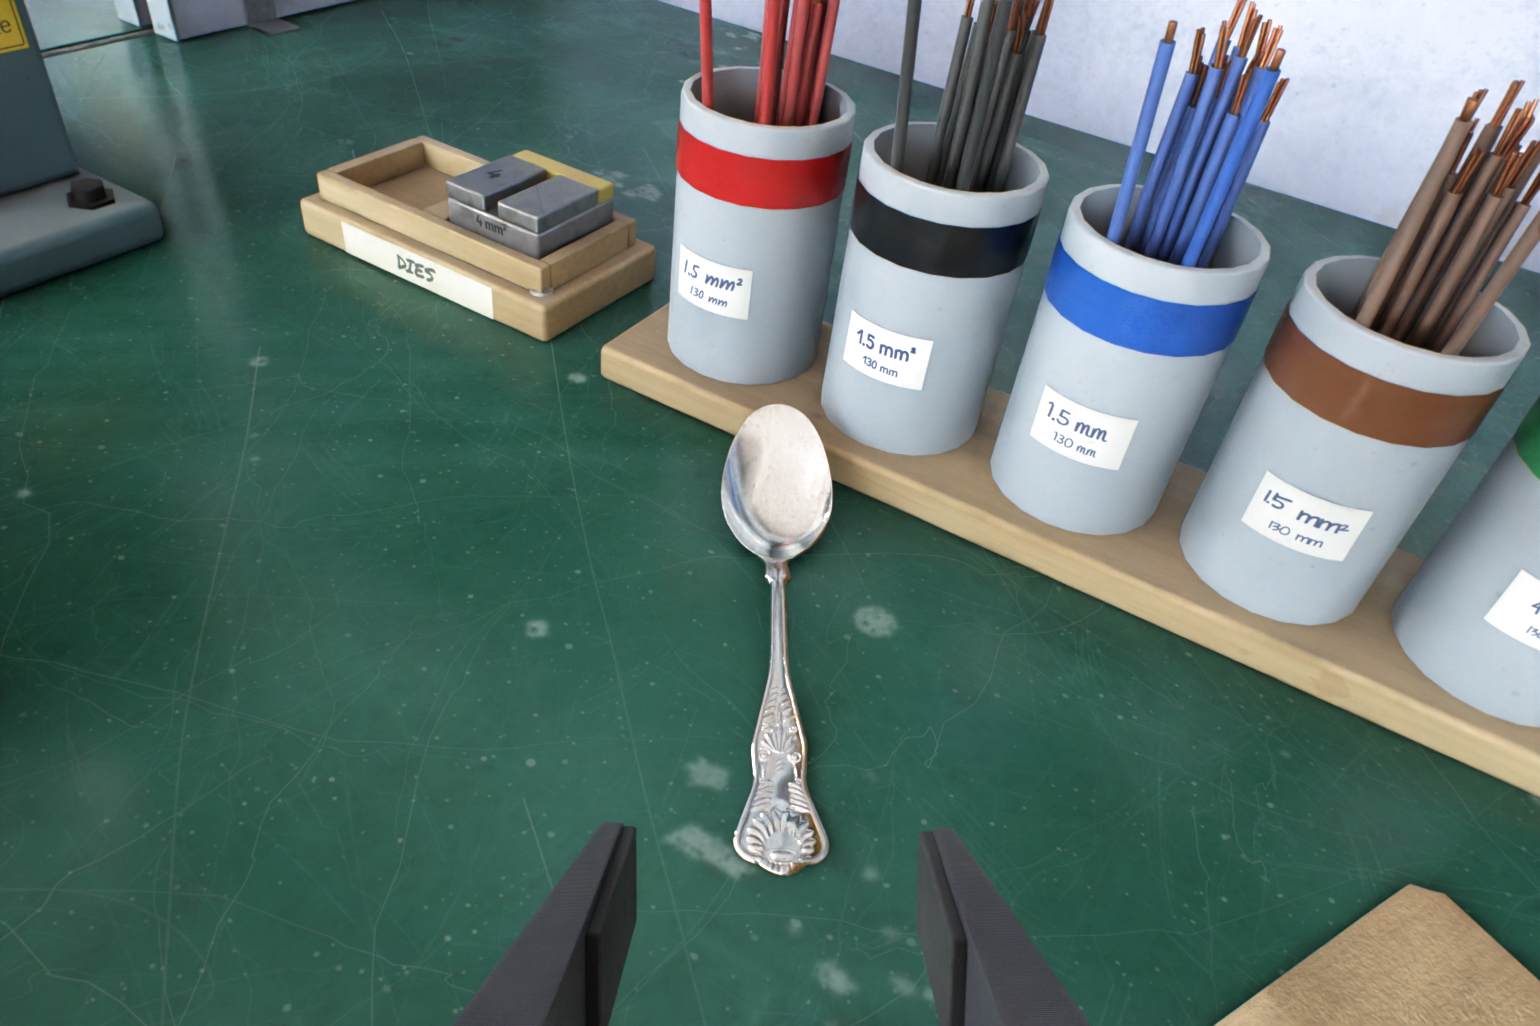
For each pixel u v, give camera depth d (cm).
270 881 20.6
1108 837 23.5
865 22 60.4
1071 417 27.4
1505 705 25.6
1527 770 25.3
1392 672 26.7
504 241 35.8
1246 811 24.4
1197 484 31.8
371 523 28.4
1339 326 23.3
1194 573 28.7
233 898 20.3
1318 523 25.5
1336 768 25.7
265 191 41.8
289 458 30.0
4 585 25.4
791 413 30.7
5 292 34.2
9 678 23.5
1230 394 38.3
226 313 35.1
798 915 21.3
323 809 21.9
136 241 37.2
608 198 37.3
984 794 24.0
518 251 35.7
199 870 20.6
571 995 12.4
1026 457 29.2
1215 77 24.4
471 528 28.7
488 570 27.5
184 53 51.5
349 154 45.1
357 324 35.5
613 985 14.2
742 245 30.1
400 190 40.1
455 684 24.7
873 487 31.1
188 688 23.8
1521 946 22.5
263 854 21.0
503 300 35.7
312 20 57.0
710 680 25.6
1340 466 24.6
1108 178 52.5
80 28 52.5
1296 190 53.3
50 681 23.5
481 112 50.1
